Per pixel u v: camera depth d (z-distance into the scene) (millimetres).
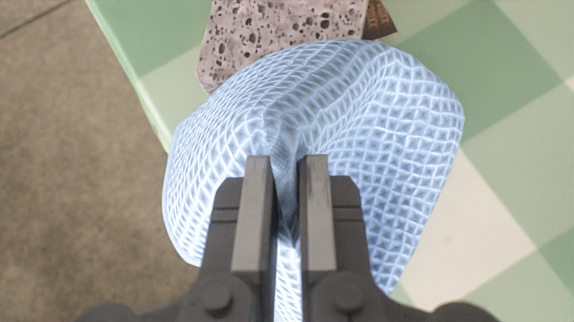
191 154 163
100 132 1070
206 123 166
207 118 171
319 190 102
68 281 984
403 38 248
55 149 1067
